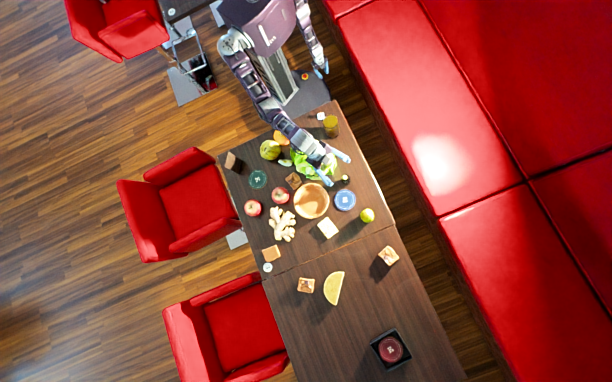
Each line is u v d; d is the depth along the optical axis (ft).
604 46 3.564
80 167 9.887
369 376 4.385
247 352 5.376
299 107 8.008
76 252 9.426
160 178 5.806
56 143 10.194
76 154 9.992
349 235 4.742
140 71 10.077
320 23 9.235
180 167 5.758
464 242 5.462
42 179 10.062
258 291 5.515
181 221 5.940
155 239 5.476
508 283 5.254
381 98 6.134
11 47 11.175
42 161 10.174
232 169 4.957
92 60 10.482
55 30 10.961
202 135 9.318
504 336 5.138
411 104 6.003
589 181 4.368
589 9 3.563
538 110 4.675
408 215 7.944
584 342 4.938
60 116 10.340
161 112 9.694
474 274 5.358
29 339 9.228
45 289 9.405
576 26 3.749
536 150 5.010
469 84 5.914
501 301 5.222
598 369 4.860
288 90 7.794
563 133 4.446
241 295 5.554
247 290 5.554
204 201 5.923
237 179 5.199
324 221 4.789
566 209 4.912
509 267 5.289
